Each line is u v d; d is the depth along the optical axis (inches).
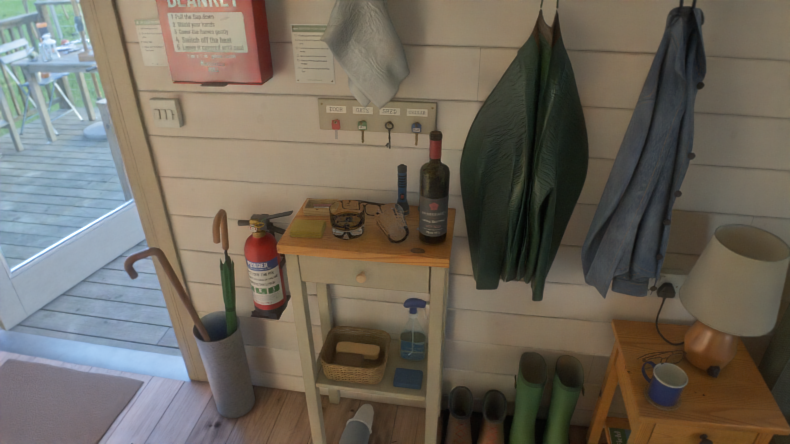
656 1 45.66
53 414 76.96
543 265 56.90
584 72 49.95
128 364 86.18
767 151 50.57
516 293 64.68
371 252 52.21
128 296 102.65
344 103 55.20
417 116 54.57
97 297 102.39
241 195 64.18
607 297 62.71
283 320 73.91
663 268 59.17
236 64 52.03
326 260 54.37
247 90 56.90
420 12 49.76
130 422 76.15
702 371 54.82
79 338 92.05
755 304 47.21
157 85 58.42
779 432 48.14
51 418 76.29
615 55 48.66
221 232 62.96
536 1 47.48
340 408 78.49
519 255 57.52
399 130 55.71
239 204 64.91
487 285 61.16
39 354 88.19
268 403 79.40
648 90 45.23
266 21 52.40
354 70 48.81
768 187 52.39
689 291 51.98
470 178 57.68
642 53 48.25
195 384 82.76
